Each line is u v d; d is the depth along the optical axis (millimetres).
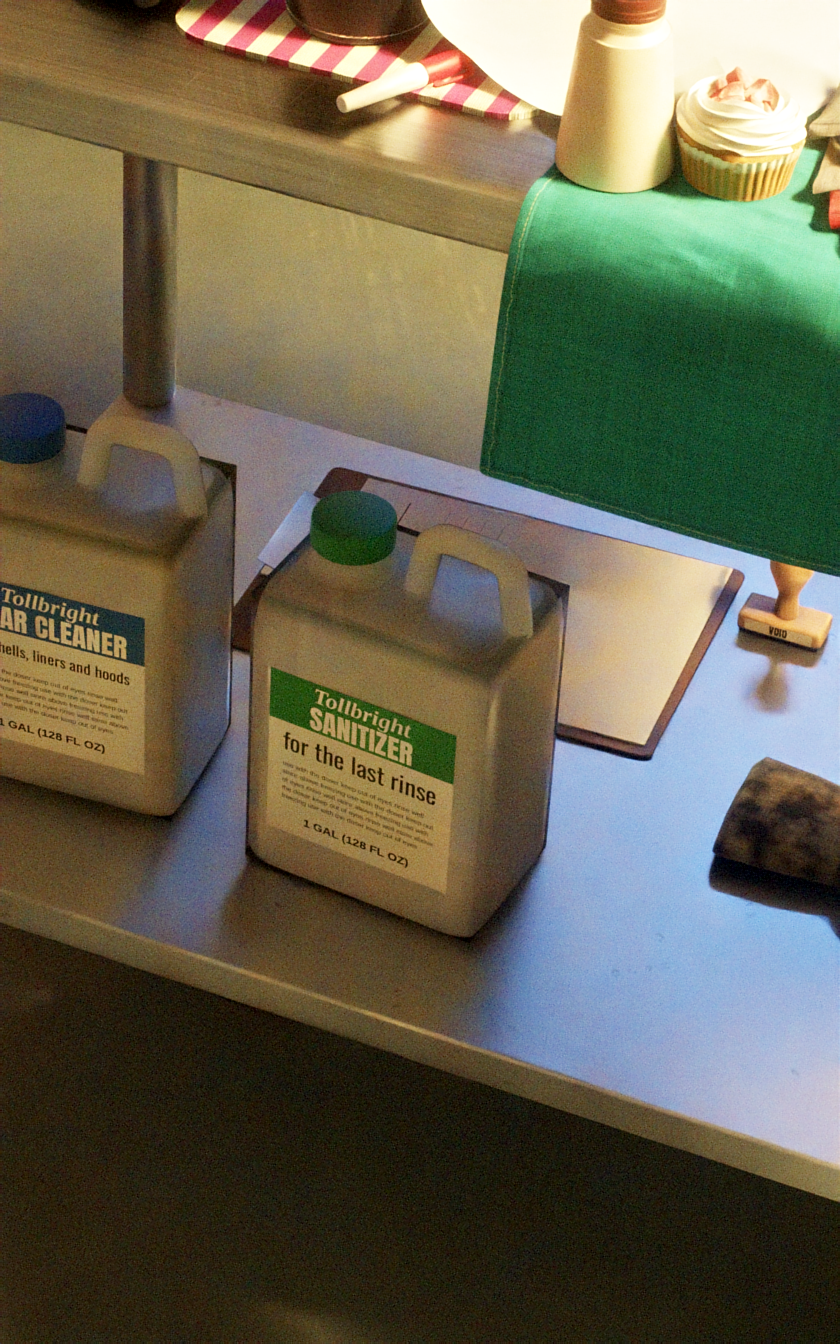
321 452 2852
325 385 3363
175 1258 2547
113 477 2432
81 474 2423
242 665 2648
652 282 1933
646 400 1969
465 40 2043
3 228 3541
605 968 2424
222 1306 2516
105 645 2433
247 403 3335
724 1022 2390
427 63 2020
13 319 3422
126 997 2742
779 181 1954
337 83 2034
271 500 2801
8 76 2041
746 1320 2528
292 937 2433
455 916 2422
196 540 2414
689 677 2656
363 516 2351
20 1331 2490
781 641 2696
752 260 1917
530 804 2440
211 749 2551
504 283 1964
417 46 2061
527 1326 2515
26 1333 2489
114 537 2391
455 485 2827
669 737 2608
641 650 2674
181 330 3420
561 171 1967
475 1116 2665
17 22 2070
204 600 2452
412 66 2017
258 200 3600
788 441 1949
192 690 2476
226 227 3560
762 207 1952
